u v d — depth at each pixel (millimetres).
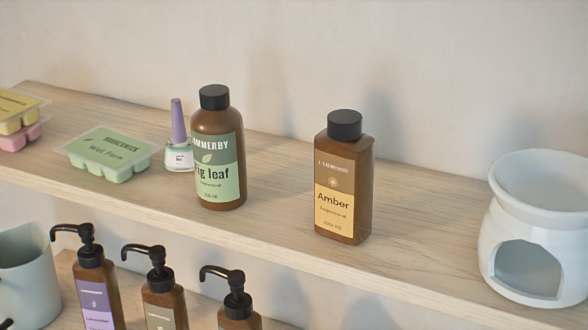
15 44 940
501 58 650
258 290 946
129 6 822
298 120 787
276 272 915
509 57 647
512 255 600
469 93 680
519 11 624
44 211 1084
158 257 783
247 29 762
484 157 705
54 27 892
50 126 839
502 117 676
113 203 706
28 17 905
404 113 723
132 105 883
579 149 657
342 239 628
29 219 1112
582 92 631
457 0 644
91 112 869
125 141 756
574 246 523
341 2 697
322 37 725
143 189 716
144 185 723
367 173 599
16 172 756
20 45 936
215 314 966
